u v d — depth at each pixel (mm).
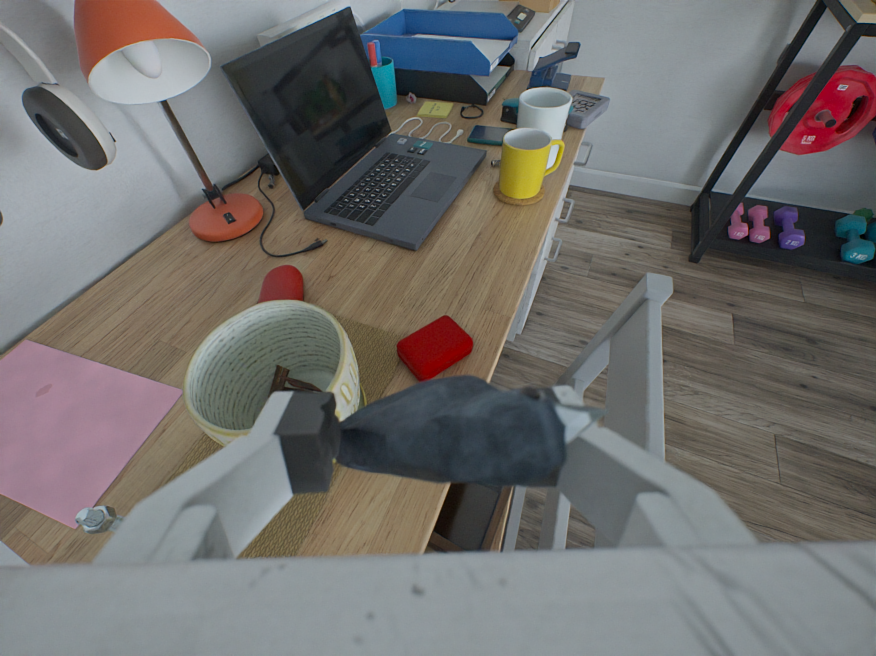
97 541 363
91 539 365
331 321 348
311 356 437
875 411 1137
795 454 1072
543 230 619
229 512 68
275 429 76
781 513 982
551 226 1031
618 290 1502
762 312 1393
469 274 565
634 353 360
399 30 1079
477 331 496
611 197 1897
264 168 765
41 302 559
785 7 1246
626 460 67
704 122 1565
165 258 630
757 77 1398
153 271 611
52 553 359
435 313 520
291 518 363
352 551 346
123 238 636
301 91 618
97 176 576
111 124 573
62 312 563
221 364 369
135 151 613
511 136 644
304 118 632
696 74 1464
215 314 543
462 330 461
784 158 1542
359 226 629
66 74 509
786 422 1131
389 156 769
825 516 972
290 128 611
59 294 577
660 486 61
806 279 1481
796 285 1465
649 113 1621
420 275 569
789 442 1094
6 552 616
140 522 56
